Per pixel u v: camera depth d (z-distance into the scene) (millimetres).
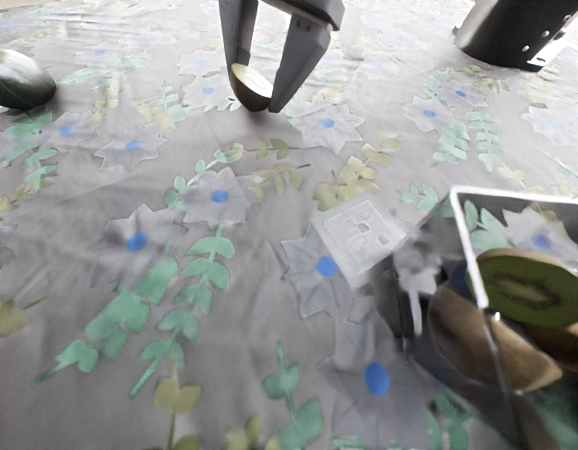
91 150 215
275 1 188
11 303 144
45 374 125
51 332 136
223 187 197
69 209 181
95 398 121
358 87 286
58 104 250
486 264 134
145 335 137
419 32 380
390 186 203
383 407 122
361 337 140
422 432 118
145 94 265
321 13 164
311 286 155
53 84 245
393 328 143
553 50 338
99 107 249
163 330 138
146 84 275
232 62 228
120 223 176
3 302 144
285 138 232
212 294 150
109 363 129
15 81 215
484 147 234
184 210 183
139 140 224
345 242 173
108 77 281
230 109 255
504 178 212
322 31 175
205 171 206
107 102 254
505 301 134
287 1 180
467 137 242
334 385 127
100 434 113
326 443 114
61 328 137
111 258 161
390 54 335
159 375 127
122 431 114
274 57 320
